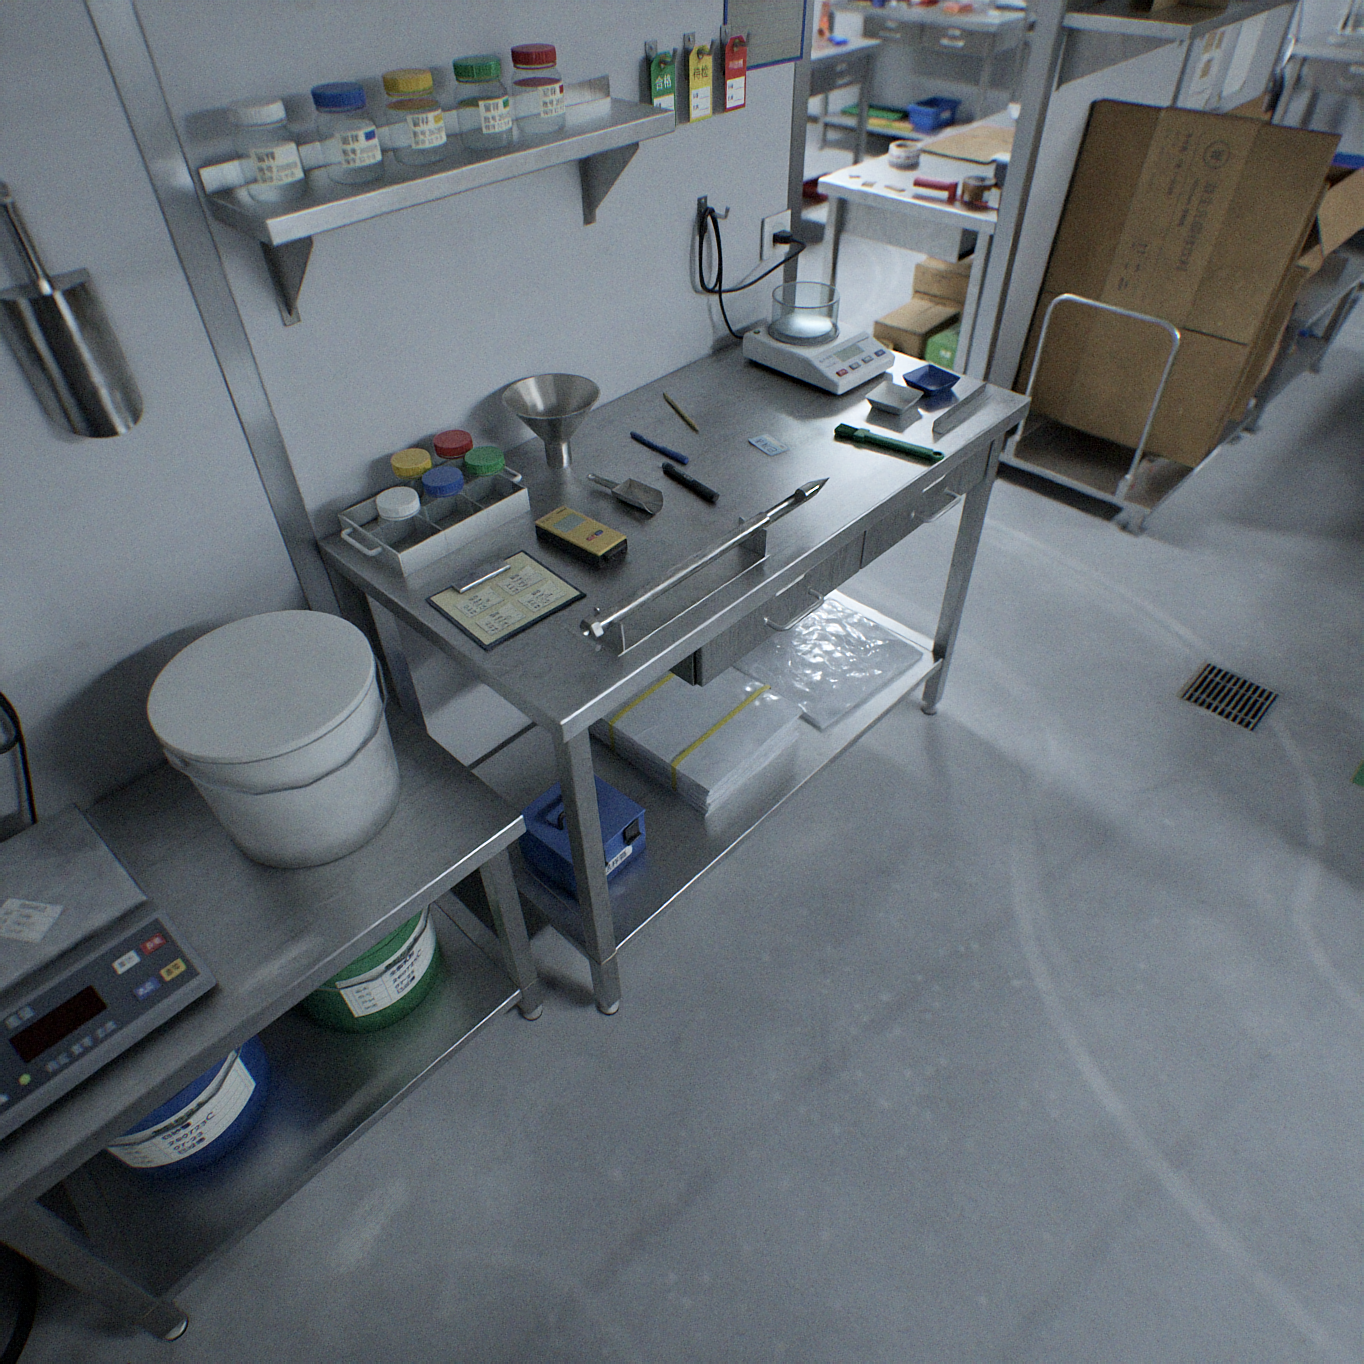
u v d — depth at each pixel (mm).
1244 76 3396
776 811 1933
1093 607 2682
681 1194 1572
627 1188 1581
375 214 1174
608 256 1669
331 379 1398
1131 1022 1777
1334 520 2976
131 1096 1108
